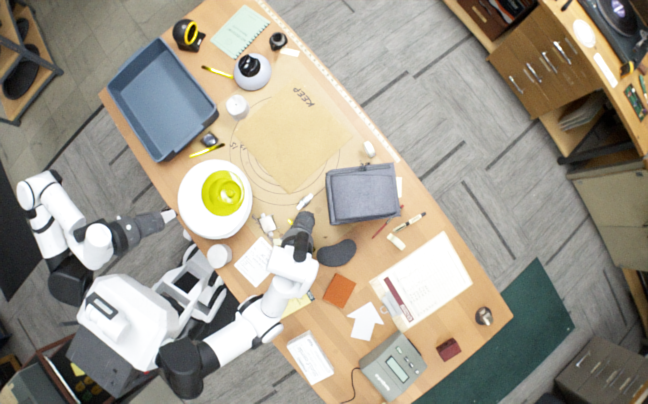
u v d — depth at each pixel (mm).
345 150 1305
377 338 1289
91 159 2230
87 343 874
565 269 2093
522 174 2119
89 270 967
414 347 1252
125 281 964
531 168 2117
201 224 1172
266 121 1313
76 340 871
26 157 2257
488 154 2130
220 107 1325
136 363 878
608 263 2076
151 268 2198
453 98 2145
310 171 1304
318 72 1314
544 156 2114
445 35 2153
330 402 1290
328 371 1243
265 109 1314
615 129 1947
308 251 978
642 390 1235
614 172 1594
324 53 2180
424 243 1289
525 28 1559
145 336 896
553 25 1360
